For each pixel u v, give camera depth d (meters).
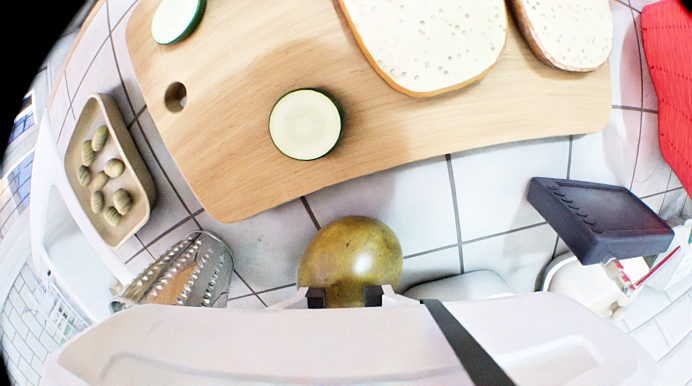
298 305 0.108
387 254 0.141
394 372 0.050
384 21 0.073
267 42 0.082
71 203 0.117
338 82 0.104
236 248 0.196
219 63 0.084
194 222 0.173
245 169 0.132
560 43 0.069
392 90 0.108
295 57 0.091
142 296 0.097
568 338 0.057
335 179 0.143
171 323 0.060
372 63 0.089
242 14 0.066
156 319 0.060
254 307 0.255
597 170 0.151
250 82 0.096
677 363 0.147
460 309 0.080
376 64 0.089
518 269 0.230
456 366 0.052
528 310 0.076
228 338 0.058
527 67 0.093
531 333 0.062
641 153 0.130
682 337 0.164
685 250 0.133
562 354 0.053
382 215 0.183
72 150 0.074
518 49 0.086
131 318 0.055
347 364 0.053
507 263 0.223
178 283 0.124
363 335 0.065
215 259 0.168
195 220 0.172
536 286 0.252
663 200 0.162
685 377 0.121
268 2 0.065
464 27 0.074
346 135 0.124
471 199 0.175
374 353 0.057
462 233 0.197
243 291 0.236
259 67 0.091
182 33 0.058
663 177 0.141
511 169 0.157
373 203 0.175
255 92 0.101
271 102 0.107
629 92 0.094
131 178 0.127
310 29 0.081
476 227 0.193
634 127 0.115
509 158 0.152
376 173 0.160
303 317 0.074
